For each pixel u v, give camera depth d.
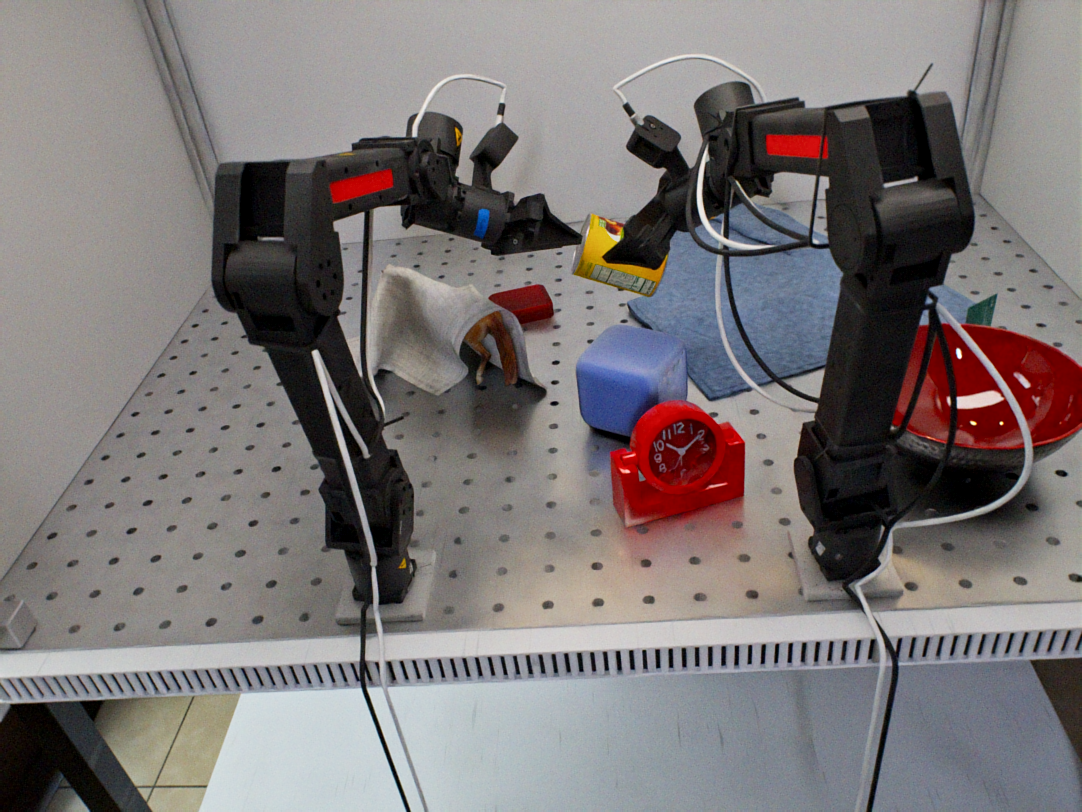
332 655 0.876
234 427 1.218
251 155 1.586
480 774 1.398
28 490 1.073
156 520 1.073
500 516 1.008
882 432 0.779
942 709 1.398
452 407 1.196
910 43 1.437
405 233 1.665
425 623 0.892
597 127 1.535
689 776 1.355
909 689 1.434
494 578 0.931
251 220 0.714
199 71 1.503
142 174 1.391
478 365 1.275
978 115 1.461
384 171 0.815
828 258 1.362
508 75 1.489
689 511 0.979
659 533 0.957
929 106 0.630
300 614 0.921
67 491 1.142
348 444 0.772
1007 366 1.029
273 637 0.900
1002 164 1.445
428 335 1.247
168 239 1.459
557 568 0.932
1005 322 1.209
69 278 1.185
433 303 1.185
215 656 0.892
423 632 0.885
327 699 1.549
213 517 1.065
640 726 1.435
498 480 1.060
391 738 1.470
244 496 1.092
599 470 1.054
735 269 1.412
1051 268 1.309
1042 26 1.285
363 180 0.777
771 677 1.482
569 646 0.851
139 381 1.339
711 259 1.449
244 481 1.116
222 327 1.461
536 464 1.077
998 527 0.908
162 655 0.901
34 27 1.148
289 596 0.944
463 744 1.446
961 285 1.301
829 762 1.348
